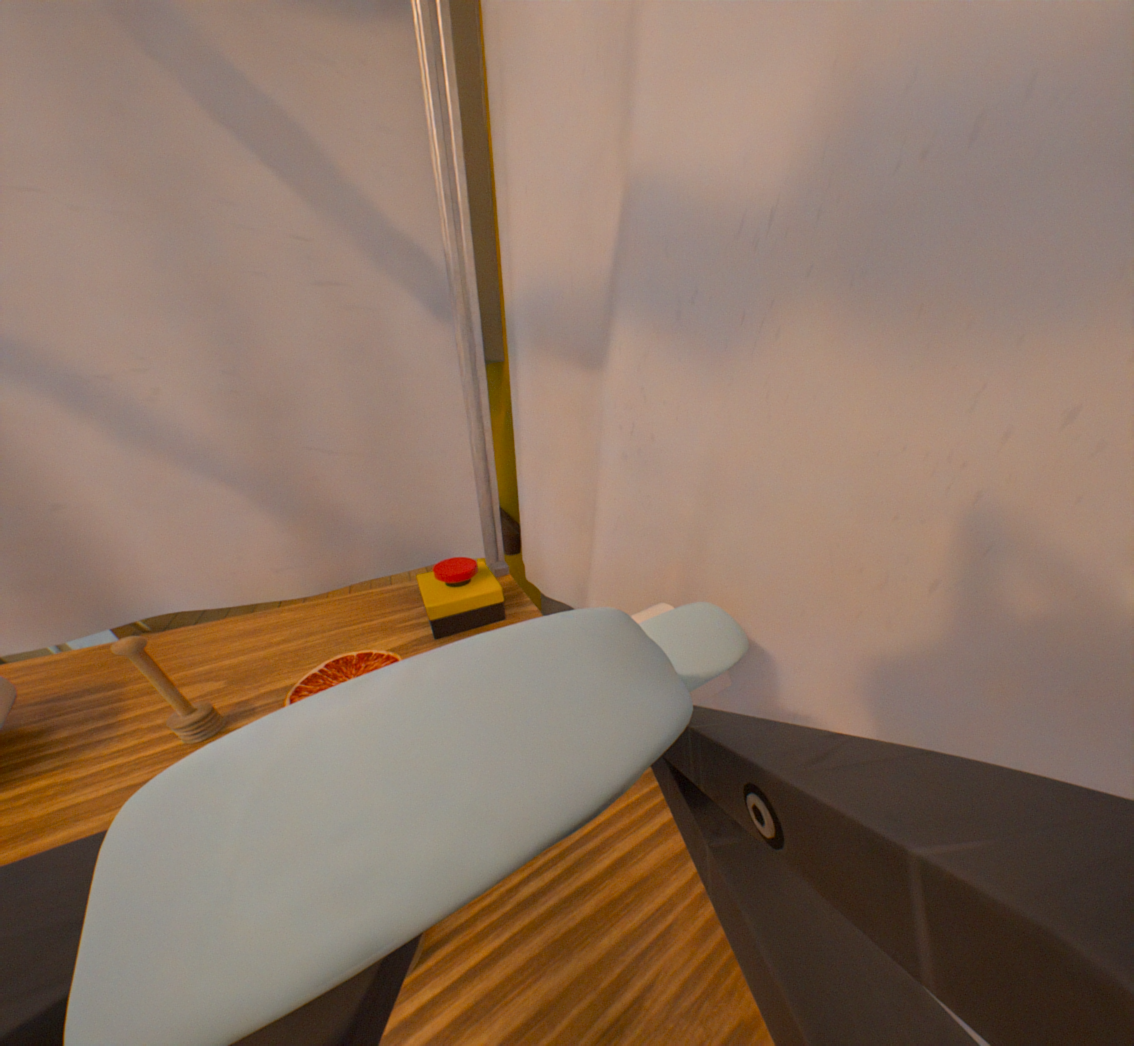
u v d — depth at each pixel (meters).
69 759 0.214
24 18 0.183
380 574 0.430
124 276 0.234
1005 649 0.086
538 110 0.202
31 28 0.184
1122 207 0.068
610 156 0.176
